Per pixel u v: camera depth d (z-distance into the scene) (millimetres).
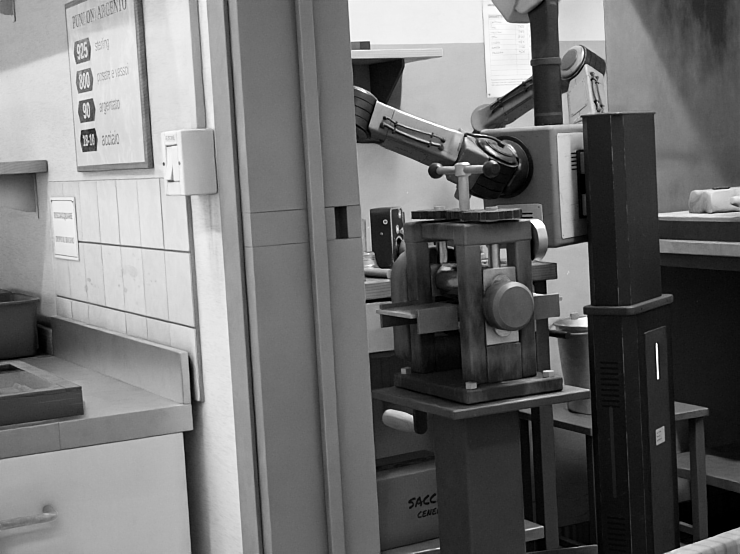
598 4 4106
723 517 4395
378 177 3800
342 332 1792
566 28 4058
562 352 3779
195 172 1796
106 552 1880
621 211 2860
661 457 2964
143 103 2011
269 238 1740
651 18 4188
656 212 2991
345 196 1785
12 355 2492
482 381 2113
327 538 1795
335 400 1777
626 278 2872
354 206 1792
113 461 1879
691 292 4312
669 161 4243
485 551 2179
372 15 3770
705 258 3886
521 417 3847
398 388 2256
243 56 1714
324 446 1778
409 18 3822
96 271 2291
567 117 4073
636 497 2889
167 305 2000
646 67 4188
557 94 2998
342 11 1772
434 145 2759
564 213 2881
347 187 1786
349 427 1802
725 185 4347
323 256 1760
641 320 2883
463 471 2167
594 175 2873
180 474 1923
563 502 4127
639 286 2914
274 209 1741
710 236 3866
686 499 4339
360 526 1816
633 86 4169
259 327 1739
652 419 2924
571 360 3746
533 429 3525
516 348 2138
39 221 2614
